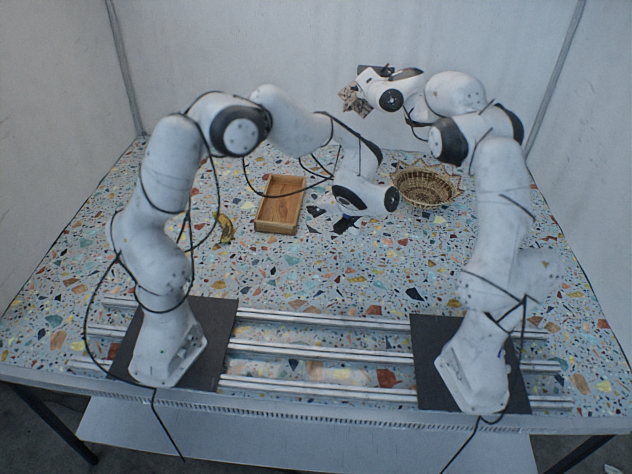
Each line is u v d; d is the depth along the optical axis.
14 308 1.184
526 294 0.805
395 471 1.509
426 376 1.043
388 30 1.595
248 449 1.554
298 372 1.081
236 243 1.439
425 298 1.284
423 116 1.171
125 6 1.588
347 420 1.005
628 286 1.146
